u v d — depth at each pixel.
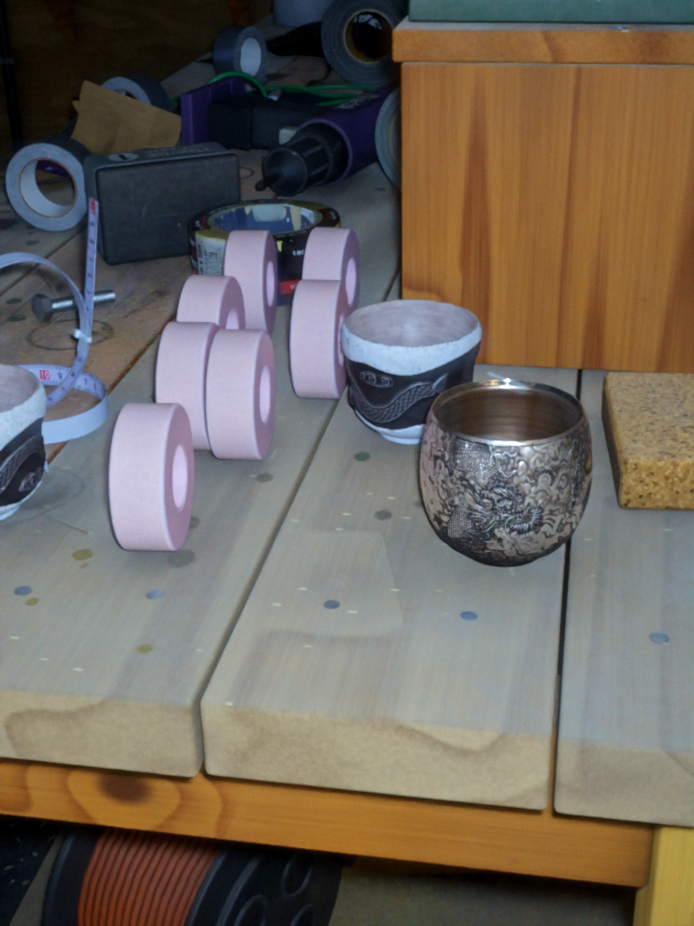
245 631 0.555
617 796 0.495
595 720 0.497
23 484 0.628
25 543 0.627
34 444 0.629
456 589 0.581
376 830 0.601
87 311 0.760
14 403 0.661
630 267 0.766
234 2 2.490
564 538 0.582
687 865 0.545
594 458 0.695
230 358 0.662
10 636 0.556
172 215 1.000
